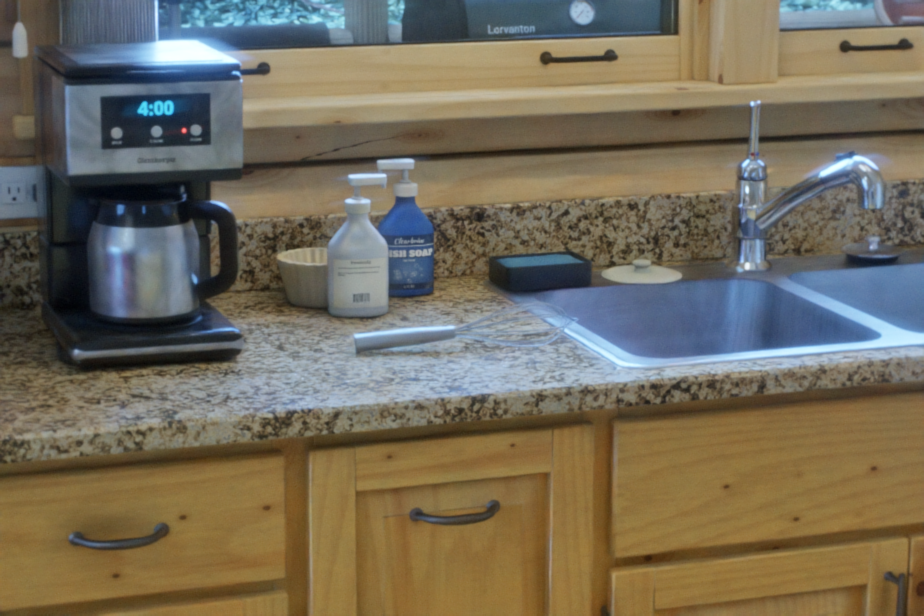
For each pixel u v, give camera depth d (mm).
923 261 3367
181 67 2684
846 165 3143
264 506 2620
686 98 3305
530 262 3187
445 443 2678
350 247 2988
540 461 2723
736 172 3286
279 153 3180
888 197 3466
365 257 2992
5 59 3028
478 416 2645
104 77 2662
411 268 3124
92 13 2918
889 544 2909
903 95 3421
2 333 2923
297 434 2577
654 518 2792
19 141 3048
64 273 2864
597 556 2799
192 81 2692
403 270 3123
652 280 3215
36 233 3054
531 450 2716
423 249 3124
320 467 2632
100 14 2927
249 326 2965
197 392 2647
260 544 2628
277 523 2630
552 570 2759
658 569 2807
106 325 2778
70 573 2561
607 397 2694
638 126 3344
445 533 2704
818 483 2858
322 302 3066
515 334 2928
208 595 2644
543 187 3309
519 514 2731
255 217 3163
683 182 3380
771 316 3222
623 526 2780
